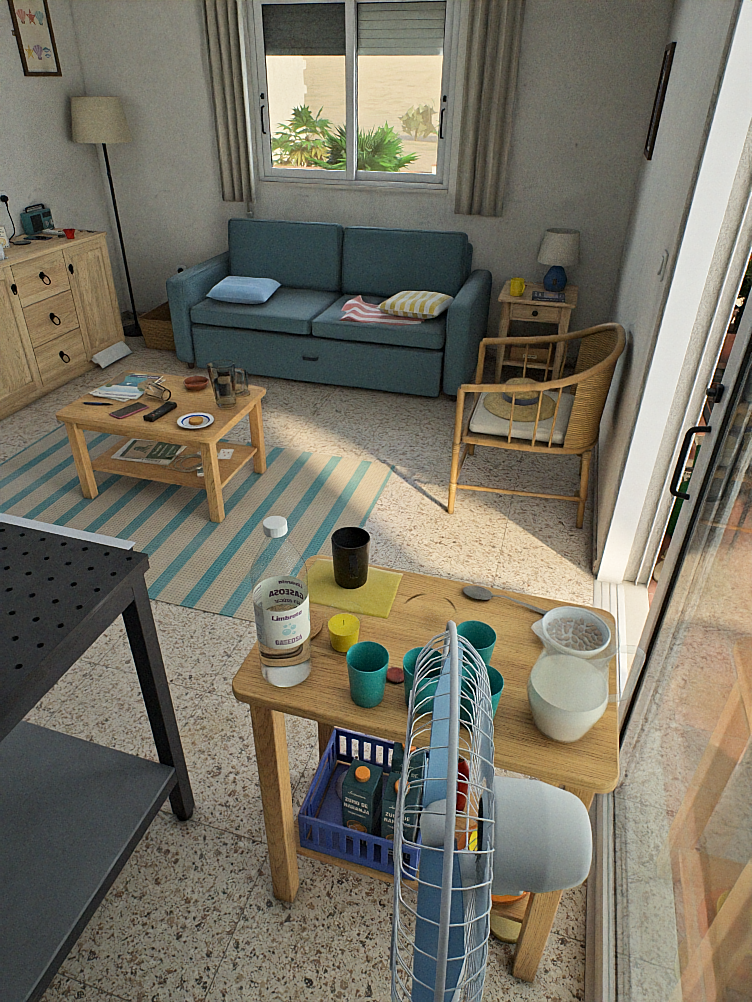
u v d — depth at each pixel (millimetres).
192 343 4299
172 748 1584
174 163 4583
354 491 3129
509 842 636
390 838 1469
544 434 2738
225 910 1557
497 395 2964
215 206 4656
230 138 4278
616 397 2901
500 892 712
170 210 4769
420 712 1117
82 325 4228
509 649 1249
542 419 2800
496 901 1415
